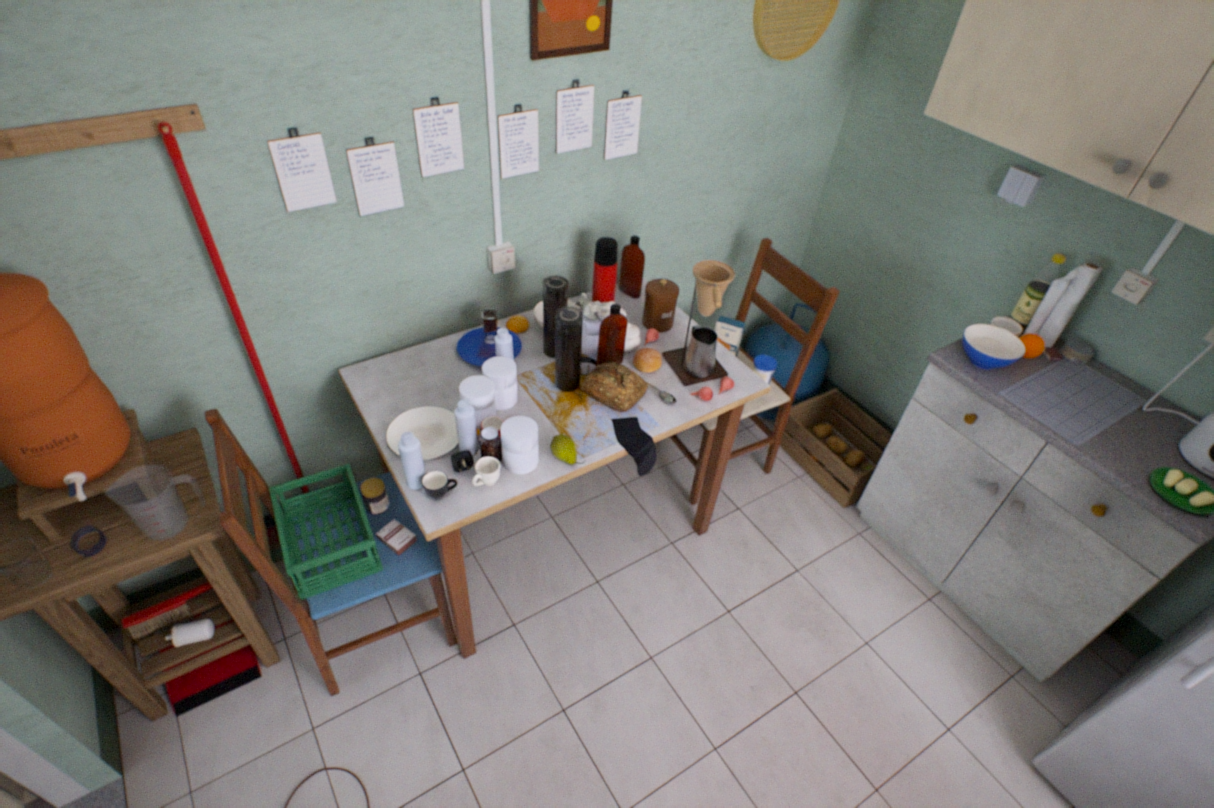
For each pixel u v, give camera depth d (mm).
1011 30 1691
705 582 2411
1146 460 1756
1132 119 1543
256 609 2247
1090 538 1836
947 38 2127
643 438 1841
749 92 2219
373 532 1952
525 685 2108
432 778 1902
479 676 2121
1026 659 2148
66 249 1461
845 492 2636
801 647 2247
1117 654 2287
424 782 1894
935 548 2312
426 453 1756
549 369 2037
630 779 1927
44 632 1743
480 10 1615
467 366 2029
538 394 1953
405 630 2220
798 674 2179
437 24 1583
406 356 2049
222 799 1838
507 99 1788
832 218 2745
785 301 3099
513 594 2336
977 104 1820
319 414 2088
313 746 1947
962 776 1978
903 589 2430
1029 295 2083
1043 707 2141
